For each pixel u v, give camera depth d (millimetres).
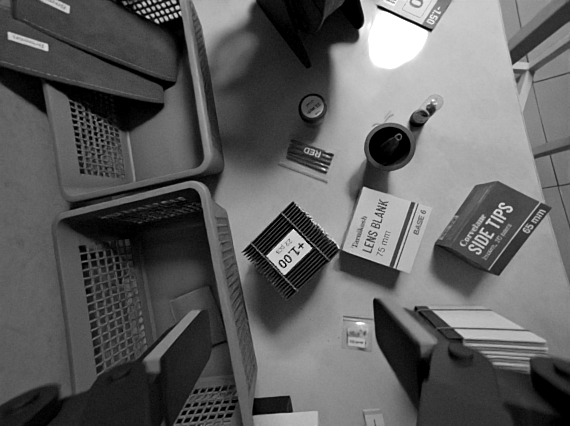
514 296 309
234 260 352
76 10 318
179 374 80
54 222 293
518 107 313
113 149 407
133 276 396
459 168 322
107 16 334
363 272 338
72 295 294
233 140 373
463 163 321
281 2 287
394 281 332
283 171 360
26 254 284
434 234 325
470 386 52
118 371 64
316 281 349
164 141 389
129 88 355
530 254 307
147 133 394
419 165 330
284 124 361
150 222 382
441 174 325
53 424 59
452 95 325
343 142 347
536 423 52
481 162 318
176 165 385
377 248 305
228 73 377
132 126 399
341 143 347
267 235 276
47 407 59
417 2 330
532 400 54
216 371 367
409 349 73
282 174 360
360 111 344
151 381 68
